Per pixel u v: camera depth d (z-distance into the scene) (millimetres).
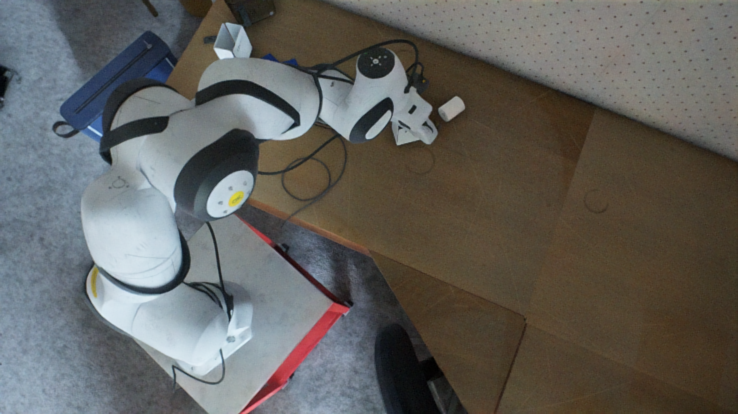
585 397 1033
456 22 1146
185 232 1858
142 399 1705
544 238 1121
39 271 1820
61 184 1908
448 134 1186
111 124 535
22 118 1982
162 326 684
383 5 1203
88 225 517
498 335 1067
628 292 1089
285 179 1158
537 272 1101
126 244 530
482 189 1151
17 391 1710
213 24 1267
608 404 1029
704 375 1043
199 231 1113
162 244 568
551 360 1053
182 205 512
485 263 1106
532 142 1181
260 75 561
